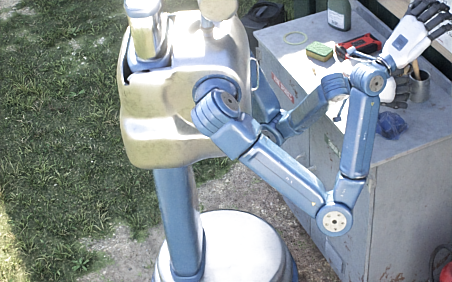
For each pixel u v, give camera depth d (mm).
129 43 2302
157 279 2960
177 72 2183
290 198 2179
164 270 2906
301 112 2531
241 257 2926
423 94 2535
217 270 2885
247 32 4226
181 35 2243
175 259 2766
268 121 2692
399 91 2436
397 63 2036
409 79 2498
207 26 2243
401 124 2436
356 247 2718
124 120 2313
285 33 2963
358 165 2114
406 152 2380
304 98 2502
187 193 2582
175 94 2235
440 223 2738
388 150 2386
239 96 2236
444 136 2417
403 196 2536
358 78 2031
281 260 2900
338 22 2922
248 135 2113
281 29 2988
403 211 2589
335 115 2543
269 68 2992
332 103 2411
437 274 2958
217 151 2369
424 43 2010
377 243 2640
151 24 2122
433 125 2462
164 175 2481
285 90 2898
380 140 2426
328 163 2720
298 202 2179
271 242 2974
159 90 2208
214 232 3041
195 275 2832
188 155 2351
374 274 2755
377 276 2772
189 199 2611
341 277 2972
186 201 2589
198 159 2393
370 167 2352
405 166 2441
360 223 2611
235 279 2844
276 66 2908
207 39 2262
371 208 2505
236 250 2957
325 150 2708
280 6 4334
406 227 2657
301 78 2722
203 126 2124
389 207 2540
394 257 2742
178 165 2369
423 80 2570
